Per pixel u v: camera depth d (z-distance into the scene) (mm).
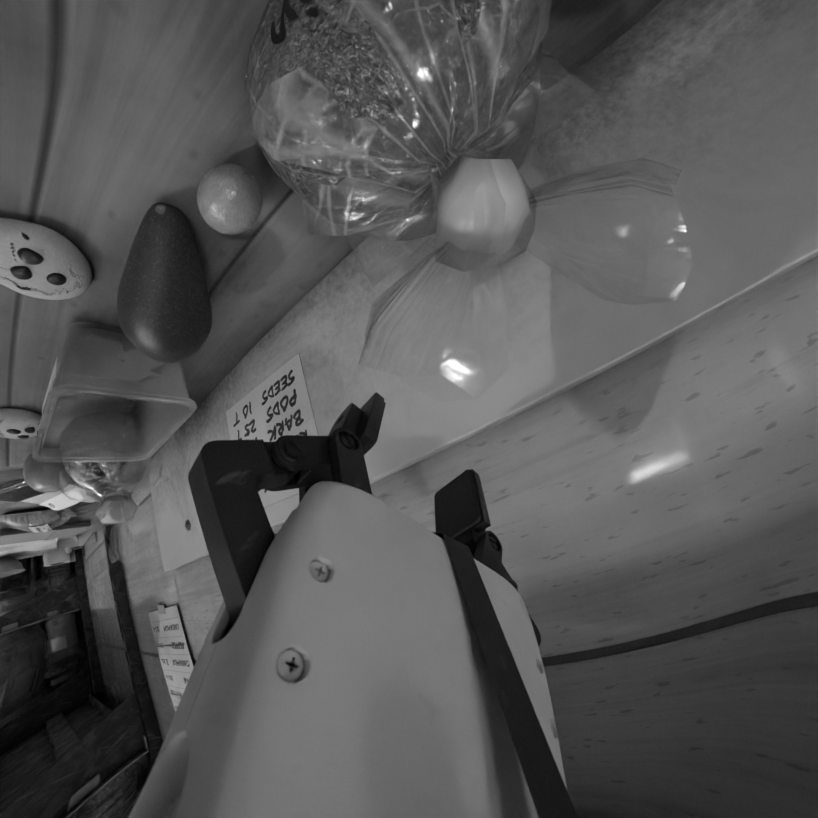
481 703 57
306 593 53
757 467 131
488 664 63
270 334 317
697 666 133
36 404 258
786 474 124
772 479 127
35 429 269
